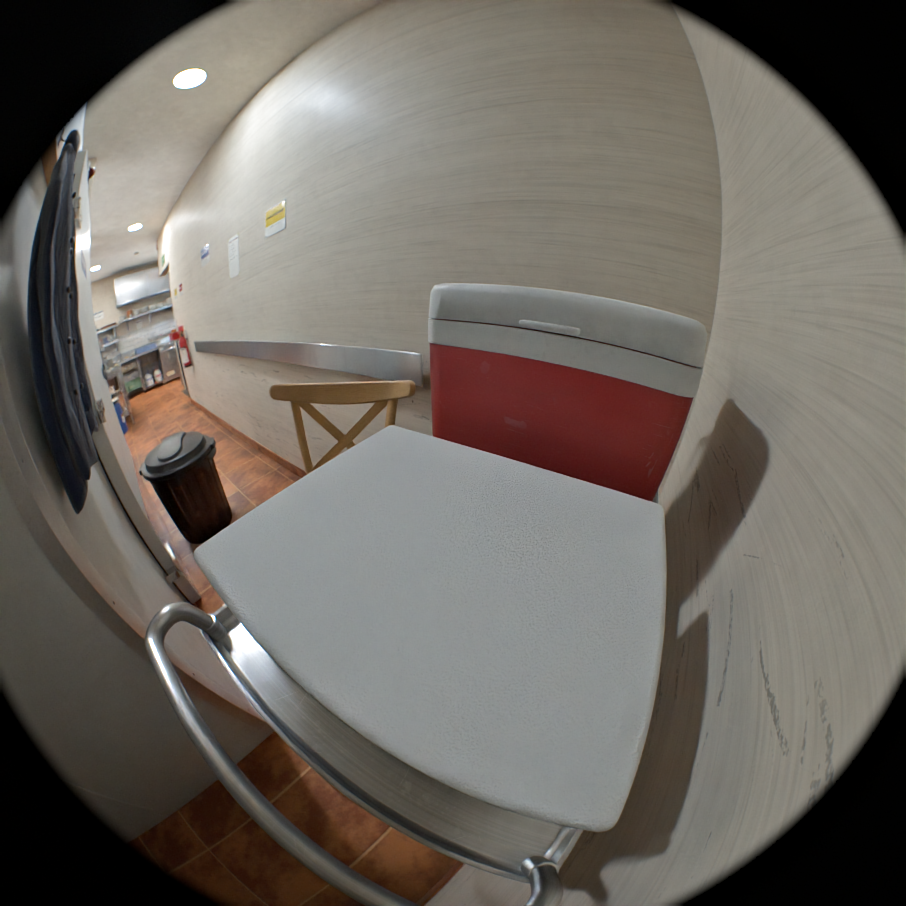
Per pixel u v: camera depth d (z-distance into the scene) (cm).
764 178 14.5
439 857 33.4
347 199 88.2
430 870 28.7
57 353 17.8
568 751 9.8
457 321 37.7
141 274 345.2
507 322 34.3
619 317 27.2
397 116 61.3
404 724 11.6
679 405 27.5
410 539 23.7
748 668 13.7
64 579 17.8
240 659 24.5
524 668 14.5
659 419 29.3
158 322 447.8
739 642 17.3
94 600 22.8
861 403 7.7
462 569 21.2
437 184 71.1
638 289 59.7
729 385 40.0
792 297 17.3
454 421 45.4
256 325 157.7
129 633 28.5
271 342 149.0
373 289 102.1
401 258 90.4
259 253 129.0
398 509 26.7
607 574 20.2
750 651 14.8
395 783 16.0
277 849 25.1
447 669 14.6
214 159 115.6
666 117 28.9
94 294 274.6
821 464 13.0
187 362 271.5
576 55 26.3
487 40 31.2
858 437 8.1
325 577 19.9
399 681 13.8
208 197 137.6
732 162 22.5
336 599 18.4
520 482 30.6
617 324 27.7
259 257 130.3
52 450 20.5
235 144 99.1
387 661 14.9
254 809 7.5
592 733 10.5
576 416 35.0
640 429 31.1
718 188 33.6
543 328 31.2
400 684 13.7
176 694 13.1
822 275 10.3
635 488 34.4
